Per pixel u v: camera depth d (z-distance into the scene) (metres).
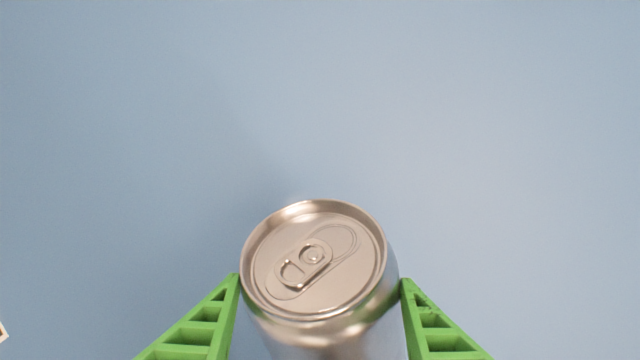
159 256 0.440
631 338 0.406
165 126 0.441
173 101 0.441
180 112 0.440
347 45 0.429
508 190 0.417
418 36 0.424
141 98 0.443
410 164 0.424
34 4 0.454
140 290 0.441
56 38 0.451
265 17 0.435
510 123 0.417
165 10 0.442
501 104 0.418
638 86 0.408
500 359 0.416
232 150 0.436
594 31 0.412
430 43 0.423
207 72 0.438
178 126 0.440
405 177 0.424
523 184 0.416
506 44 0.418
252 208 0.434
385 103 0.426
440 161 0.422
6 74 0.456
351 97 0.428
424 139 0.423
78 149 0.448
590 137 0.412
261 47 0.435
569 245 0.412
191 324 0.161
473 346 0.155
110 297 0.444
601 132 0.411
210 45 0.439
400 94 0.425
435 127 0.422
